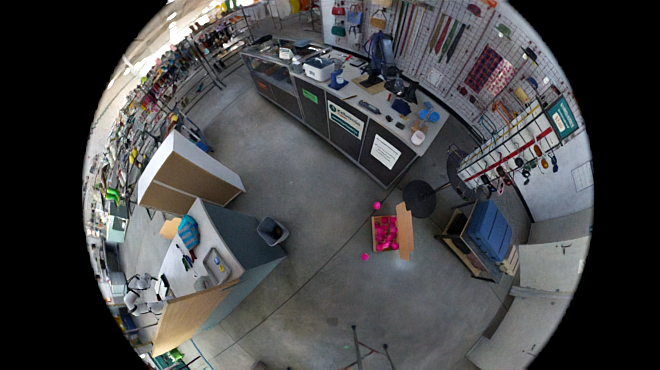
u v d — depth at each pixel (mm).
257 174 1759
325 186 1711
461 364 918
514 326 612
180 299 267
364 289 1438
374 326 1314
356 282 1460
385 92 927
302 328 1312
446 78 1573
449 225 1470
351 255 1532
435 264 1475
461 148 1847
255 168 1779
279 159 1801
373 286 1444
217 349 1081
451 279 1412
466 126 1934
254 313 1339
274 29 3276
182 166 788
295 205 1663
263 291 1422
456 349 1069
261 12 2756
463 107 1727
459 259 1383
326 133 1588
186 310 318
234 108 2084
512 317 780
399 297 1399
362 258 1465
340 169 1758
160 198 748
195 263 693
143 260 1343
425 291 1399
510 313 878
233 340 1185
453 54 1151
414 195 1641
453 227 1371
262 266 983
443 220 1599
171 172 725
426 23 990
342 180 1726
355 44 2079
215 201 1413
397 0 859
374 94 919
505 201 1631
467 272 1415
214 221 824
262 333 1265
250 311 1343
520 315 651
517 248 1409
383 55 578
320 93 1056
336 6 1400
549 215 969
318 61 917
